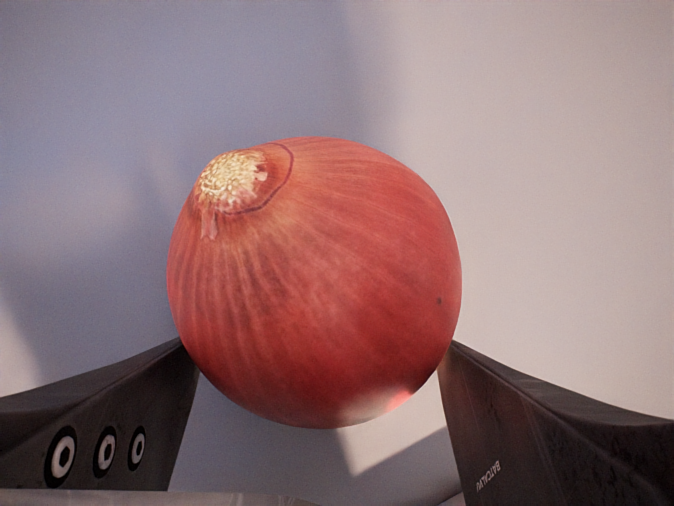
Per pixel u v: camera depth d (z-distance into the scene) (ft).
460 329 0.579
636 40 0.592
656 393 0.606
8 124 0.524
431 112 0.569
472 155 0.576
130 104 0.536
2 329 0.529
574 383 0.595
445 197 0.574
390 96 0.564
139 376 0.334
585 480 0.234
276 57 0.550
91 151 0.533
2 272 0.527
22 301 0.530
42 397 0.265
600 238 0.594
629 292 0.600
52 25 0.526
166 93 0.539
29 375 0.532
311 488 0.566
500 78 0.577
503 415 0.327
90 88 0.531
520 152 0.581
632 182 0.596
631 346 0.602
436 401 0.579
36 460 0.224
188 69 0.541
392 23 0.562
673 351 0.607
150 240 0.542
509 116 0.579
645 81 0.595
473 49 0.573
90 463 0.274
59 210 0.531
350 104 0.560
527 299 0.587
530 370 0.589
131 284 0.541
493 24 0.574
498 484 0.337
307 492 0.566
